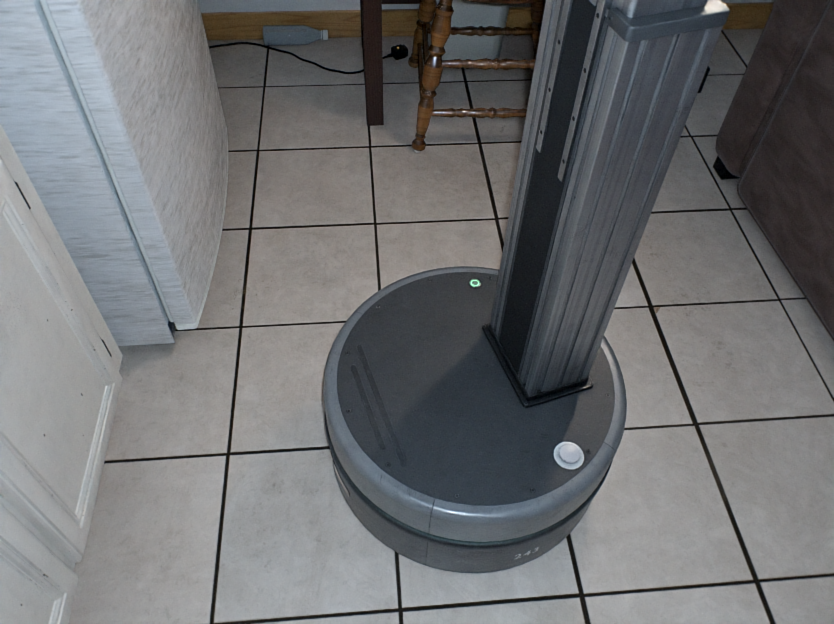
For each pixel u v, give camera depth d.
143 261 1.309
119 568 1.215
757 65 1.676
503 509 1.030
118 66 1.038
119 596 1.185
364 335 1.229
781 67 1.603
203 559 1.228
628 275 1.689
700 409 1.451
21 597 0.923
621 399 1.160
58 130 1.058
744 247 1.761
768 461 1.378
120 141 1.086
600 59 0.701
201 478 1.326
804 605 1.203
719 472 1.360
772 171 1.656
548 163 0.864
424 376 1.177
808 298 1.587
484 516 1.026
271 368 1.490
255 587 1.200
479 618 1.177
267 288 1.634
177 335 1.540
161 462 1.345
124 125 1.070
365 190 1.863
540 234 0.938
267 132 2.014
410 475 1.061
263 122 2.044
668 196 1.879
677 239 1.773
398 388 1.160
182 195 1.338
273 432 1.392
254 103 2.104
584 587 1.214
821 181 1.494
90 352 1.179
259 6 2.263
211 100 1.623
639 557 1.250
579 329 1.031
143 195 1.173
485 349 1.216
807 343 1.570
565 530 1.180
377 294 1.294
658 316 1.609
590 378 1.175
